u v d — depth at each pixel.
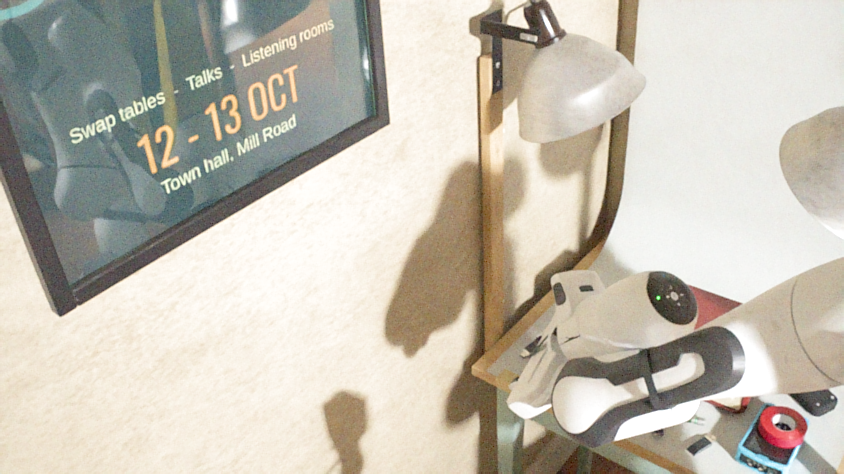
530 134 1.139
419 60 1.100
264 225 0.964
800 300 0.661
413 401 1.397
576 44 1.096
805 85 1.338
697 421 1.301
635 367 0.774
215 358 0.969
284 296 1.035
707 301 1.343
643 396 0.767
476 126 1.270
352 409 1.250
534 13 1.088
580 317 0.953
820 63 1.302
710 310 1.321
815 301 0.645
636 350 0.889
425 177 1.203
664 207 1.654
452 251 1.337
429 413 1.460
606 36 1.540
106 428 0.863
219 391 0.993
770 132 1.423
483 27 1.133
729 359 0.693
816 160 0.897
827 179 0.885
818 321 0.639
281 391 1.093
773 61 1.356
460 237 1.343
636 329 0.872
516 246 1.519
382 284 1.205
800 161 0.918
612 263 1.690
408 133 1.134
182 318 0.905
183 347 0.920
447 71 1.160
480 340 1.527
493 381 1.443
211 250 0.908
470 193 1.322
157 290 0.862
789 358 0.669
